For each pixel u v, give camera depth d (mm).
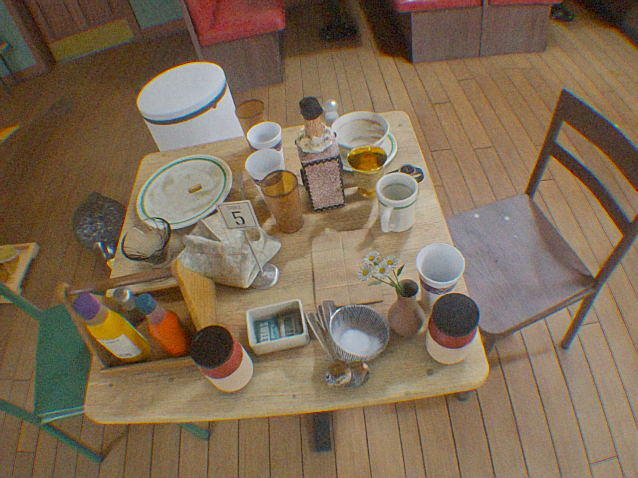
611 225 1691
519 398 1345
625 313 1441
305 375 755
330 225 955
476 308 643
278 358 783
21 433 1509
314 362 768
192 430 1345
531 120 2171
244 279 857
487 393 1379
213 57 2533
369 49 2832
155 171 1171
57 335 1234
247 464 1359
